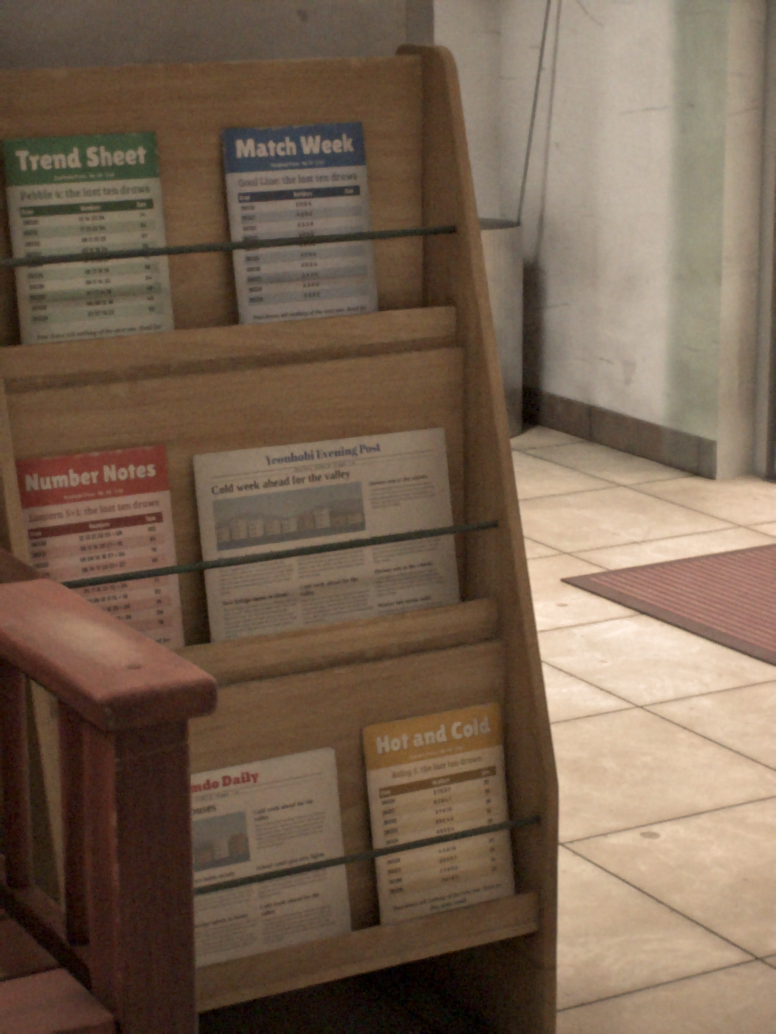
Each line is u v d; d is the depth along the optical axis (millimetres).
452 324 2393
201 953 2249
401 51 2425
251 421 2289
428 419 2384
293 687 2277
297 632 2285
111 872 1688
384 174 2396
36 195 2210
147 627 2245
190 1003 1730
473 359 2375
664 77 4992
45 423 2186
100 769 1683
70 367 2203
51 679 1703
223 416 2273
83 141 2230
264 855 2278
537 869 2386
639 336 5182
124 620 2233
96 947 1733
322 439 2330
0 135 2194
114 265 2250
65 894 1833
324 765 2306
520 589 2354
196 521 2282
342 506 2340
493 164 5579
